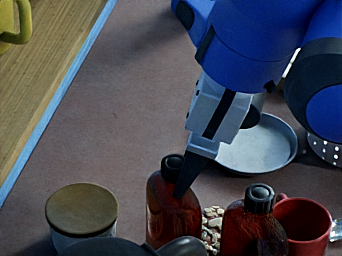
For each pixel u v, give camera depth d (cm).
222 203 138.0
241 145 144.9
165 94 154.3
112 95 154.3
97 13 96.3
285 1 86.4
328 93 81.5
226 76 94.7
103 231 126.8
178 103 152.8
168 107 152.2
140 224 135.5
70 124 149.8
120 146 146.3
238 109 98.7
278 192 139.3
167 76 157.3
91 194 130.8
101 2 96.9
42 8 96.0
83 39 93.8
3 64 90.1
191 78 156.9
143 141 147.0
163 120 150.1
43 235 134.4
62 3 96.5
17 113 85.4
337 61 80.7
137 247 103.1
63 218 127.9
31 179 141.8
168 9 169.7
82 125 149.6
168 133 148.1
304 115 84.0
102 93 154.7
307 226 128.1
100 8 96.9
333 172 141.9
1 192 137.7
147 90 155.0
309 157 144.1
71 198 130.3
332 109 82.0
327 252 131.6
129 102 153.1
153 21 167.4
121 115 151.1
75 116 151.1
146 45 162.9
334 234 133.4
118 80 156.8
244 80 94.4
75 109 152.2
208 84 99.1
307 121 84.4
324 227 125.2
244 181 140.9
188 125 102.2
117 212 128.4
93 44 163.3
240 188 140.0
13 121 84.7
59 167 143.5
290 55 93.5
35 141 146.8
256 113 101.0
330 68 81.0
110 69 158.8
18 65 90.0
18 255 132.0
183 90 154.9
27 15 85.4
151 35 164.8
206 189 139.9
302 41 92.1
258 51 91.5
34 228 135.3
